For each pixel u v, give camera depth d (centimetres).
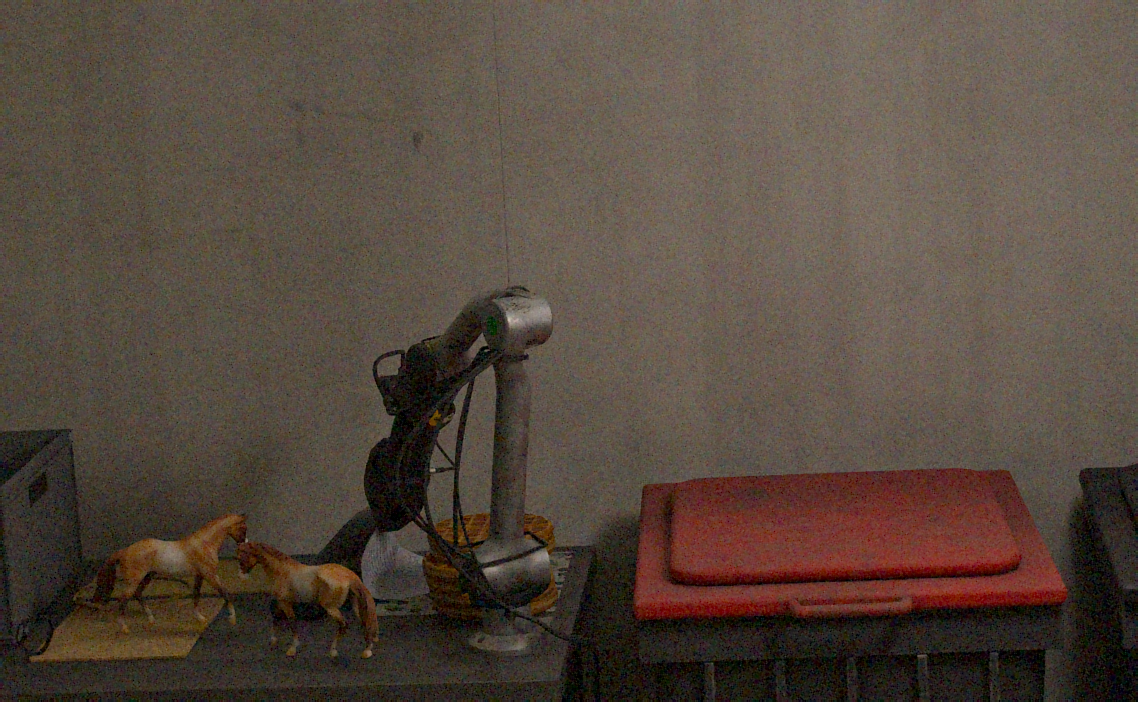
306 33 422.4
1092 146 415.8
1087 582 428.0
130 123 427.1
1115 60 413.2
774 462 428.6
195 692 364.9
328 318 430.2
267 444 434.7
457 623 388.6
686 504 395.8
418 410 382.7
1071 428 423.8
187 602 405.2
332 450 434.0
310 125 424.9
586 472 431.3
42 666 378.5
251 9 422.4
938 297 421.8
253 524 437.2
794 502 393.6
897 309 422.7
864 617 357.9
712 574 361.3
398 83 422.6
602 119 421.1
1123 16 412.0
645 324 426.3
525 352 428.6
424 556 395.4
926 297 422.0
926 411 425.2
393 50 421.8
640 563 375.7
